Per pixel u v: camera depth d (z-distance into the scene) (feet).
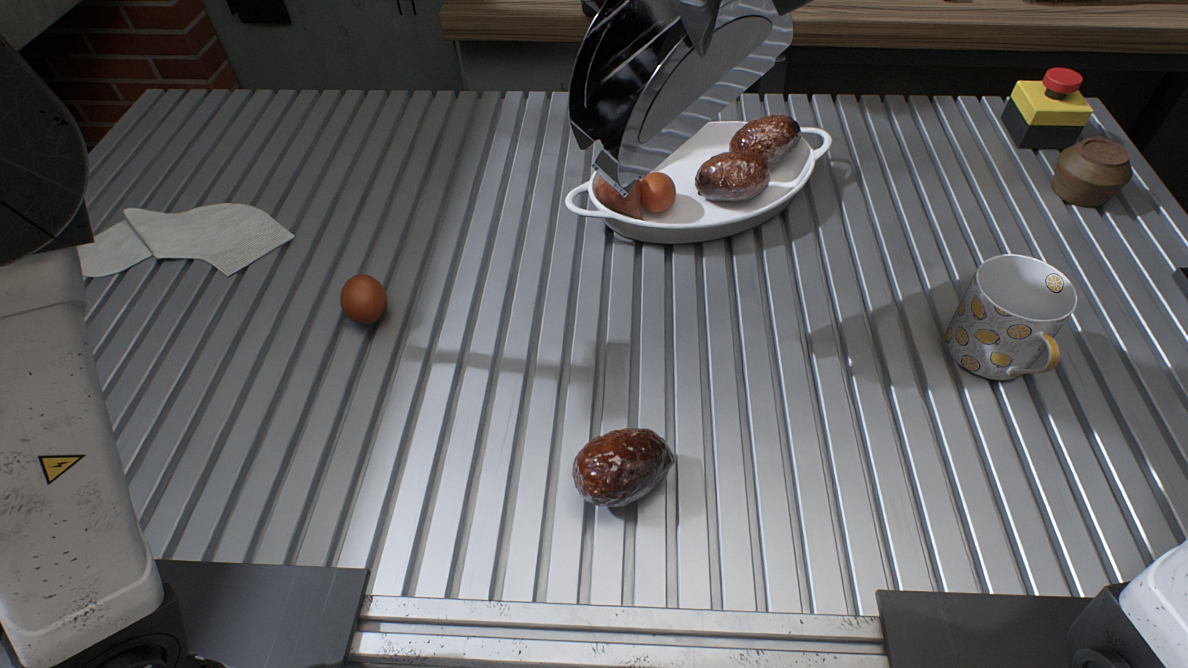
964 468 1.877
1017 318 1.863
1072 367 2.093
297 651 1.455
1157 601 0.956
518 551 1.748
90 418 0.853
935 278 2.348
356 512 1.825
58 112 0.610
